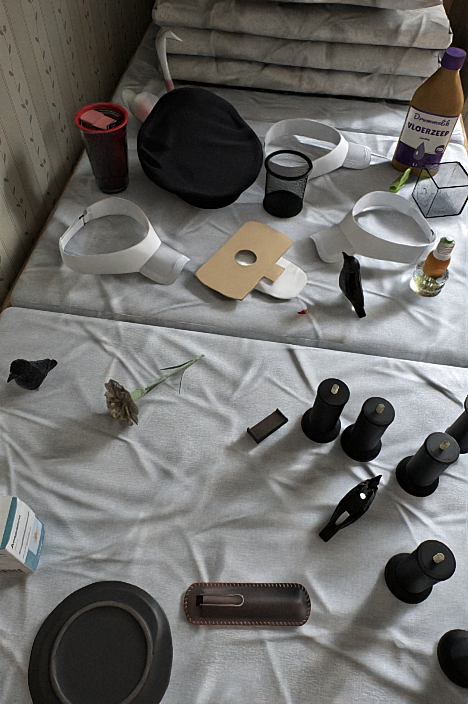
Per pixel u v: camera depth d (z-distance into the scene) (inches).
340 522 26.18
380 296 36.72
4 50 35.56
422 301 36.57
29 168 41.34
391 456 29.69
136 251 35.69
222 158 40.97
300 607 24.60
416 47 47.83
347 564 26.16
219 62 50.55
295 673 23.37
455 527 27.51
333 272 37.89
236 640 24.04
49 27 41.44
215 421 30.59
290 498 28.03
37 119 41.55
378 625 24.65
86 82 50.30
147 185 42.98
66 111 46.71
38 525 25.48
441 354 34.15
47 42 41.45
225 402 31.33
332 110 50.55
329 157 43.05
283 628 24.41
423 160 43.36
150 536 26.65
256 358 33.25
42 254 37.91
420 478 27.39
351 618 24.76
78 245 38.57
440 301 36.65
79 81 48.64
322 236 38.42
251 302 35.99
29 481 28.06
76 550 26.14
